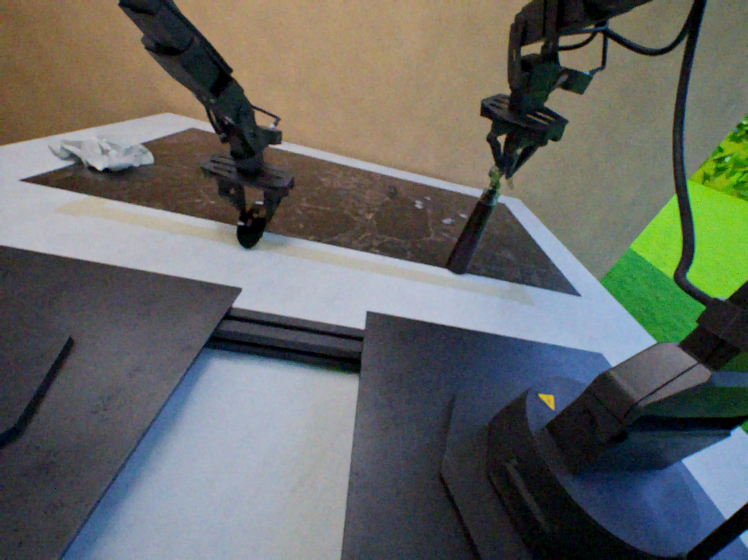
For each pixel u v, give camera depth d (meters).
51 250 0.420
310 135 1.126
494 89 1.028
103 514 0.225
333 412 0.326
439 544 0.220
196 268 0.458
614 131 1.103
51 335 0.270
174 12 0.254
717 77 1.002
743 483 0.378
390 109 1.069
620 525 0.186
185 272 0.445
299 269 0.514
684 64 0.226
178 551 0.219
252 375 0.339
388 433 0.277
